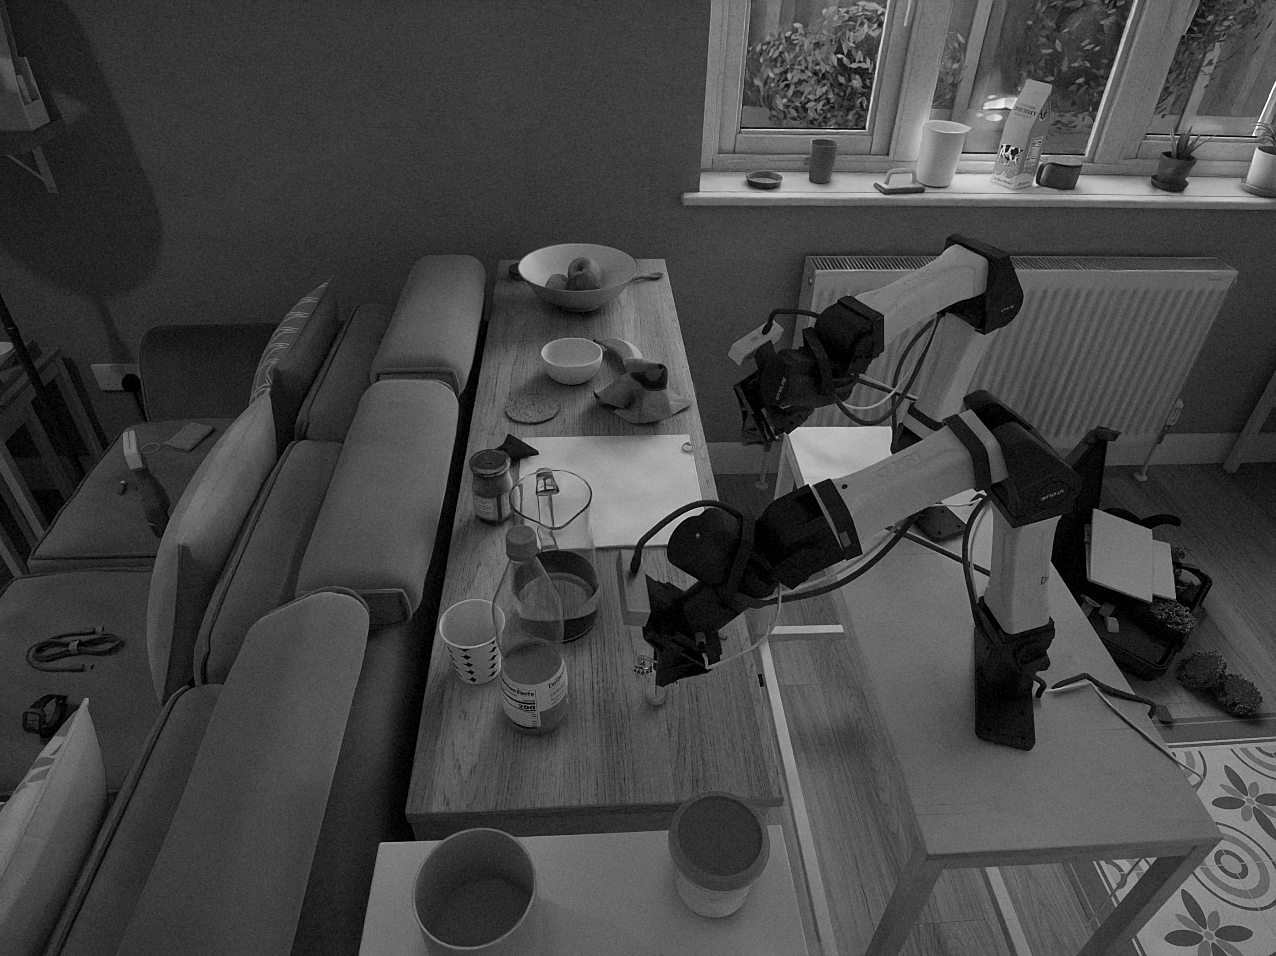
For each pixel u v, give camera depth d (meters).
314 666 0.872
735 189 2.152
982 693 1.061
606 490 1.329
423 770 0.926
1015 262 2.225
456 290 1.712
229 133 1.974
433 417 1.345
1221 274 2.219
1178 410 2.532
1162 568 2.145
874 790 1.794
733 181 2.204
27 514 2.135
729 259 2.255
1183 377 2.428
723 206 2.162
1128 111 2.232
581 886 0.746
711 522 0.824
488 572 1.182
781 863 0.767
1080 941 1.541
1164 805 0.946
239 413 2.144
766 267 2.275
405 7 1.835
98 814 0.933
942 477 0.806
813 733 1.910
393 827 1.026
